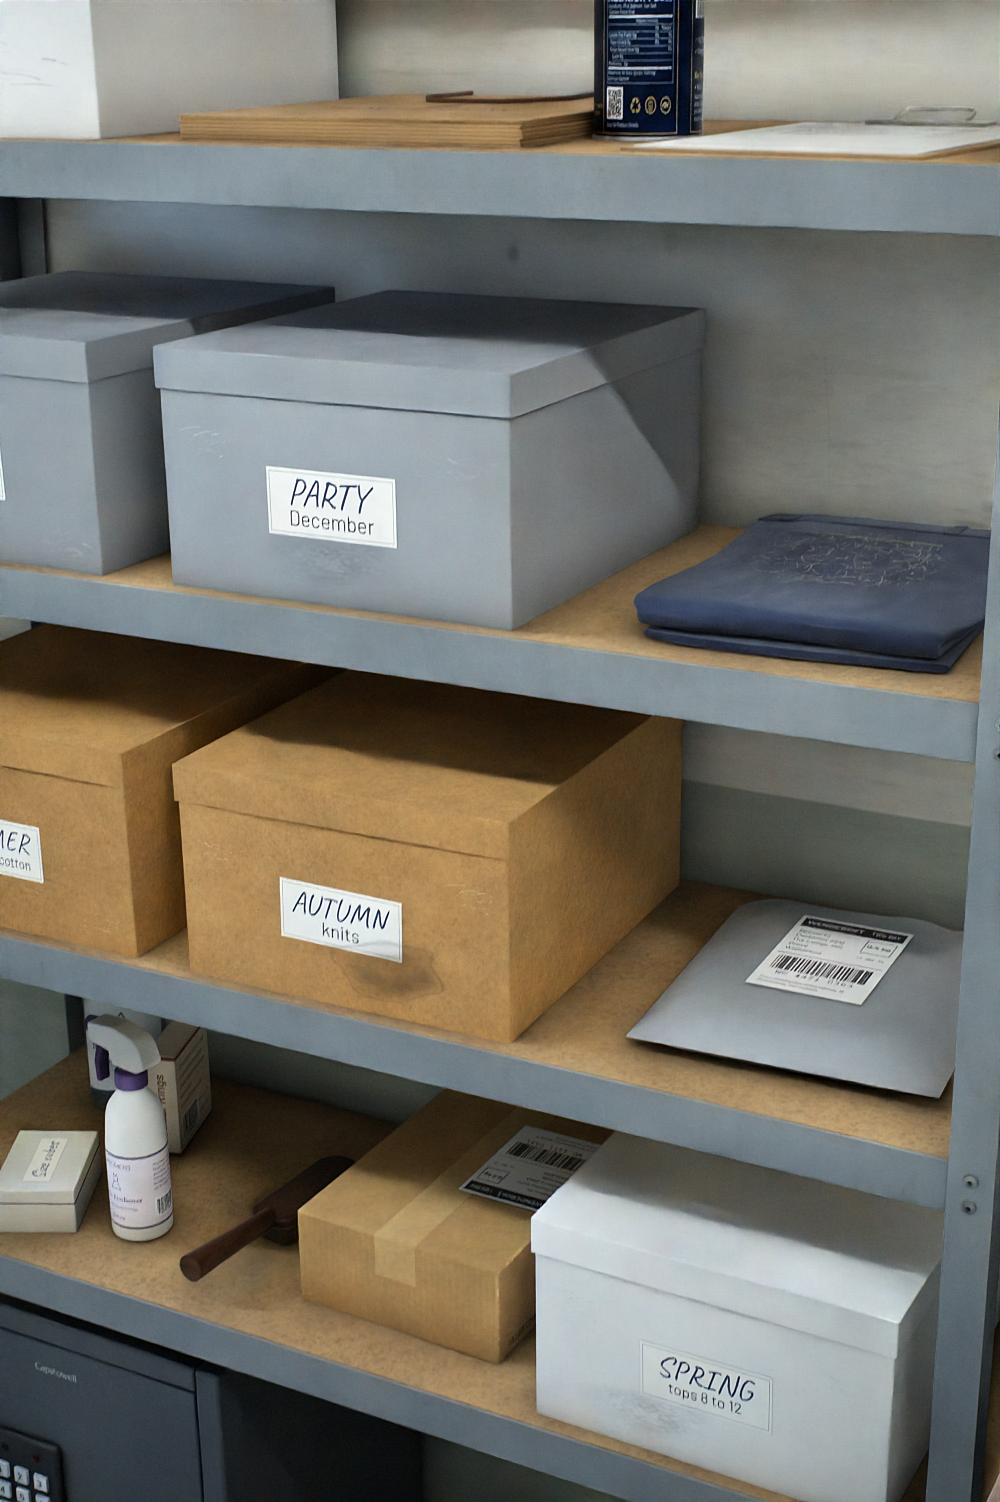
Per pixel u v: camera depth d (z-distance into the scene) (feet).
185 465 5.725
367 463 5.453
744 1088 5.568
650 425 5.987
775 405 6.286
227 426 5.622
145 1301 6.740
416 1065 5.917
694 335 6.149
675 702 5.186
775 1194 6.060
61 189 5.577
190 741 6.432
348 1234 6.542
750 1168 6.195
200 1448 6.924
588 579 5.769
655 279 6.342
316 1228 6.604
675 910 6.651
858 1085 5.576
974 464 6.059
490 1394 6.267
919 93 5.816
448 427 5.309
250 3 6.063
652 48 5.138
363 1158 6.910
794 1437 5.755
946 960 5.951
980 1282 5.269
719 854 6.839
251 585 5.744
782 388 6.259
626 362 5.759
